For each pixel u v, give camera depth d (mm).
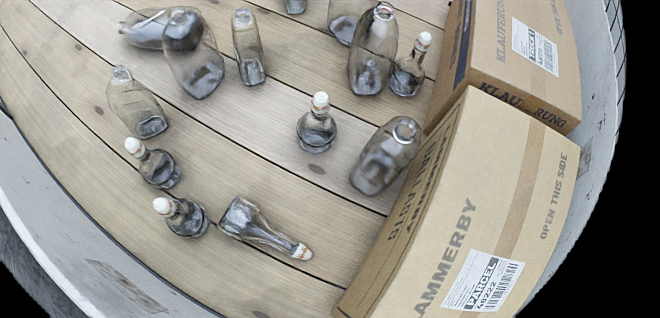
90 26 1015
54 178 719
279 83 875
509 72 523
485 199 403
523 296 263
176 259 628
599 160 339
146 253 631
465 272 340
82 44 996
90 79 898
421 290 337
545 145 433
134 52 946
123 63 925
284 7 1017
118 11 1044
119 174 741
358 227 667
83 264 359
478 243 365
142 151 601
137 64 922
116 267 471
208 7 1029
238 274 614
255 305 569
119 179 733
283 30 969
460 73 593
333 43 939
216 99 855
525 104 520
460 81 577
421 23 973
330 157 763
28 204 382
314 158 763
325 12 1002
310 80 877
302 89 864
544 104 488
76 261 347
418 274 353
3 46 1000
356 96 847
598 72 483
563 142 427
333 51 924
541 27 590
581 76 601
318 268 618
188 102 852
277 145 784
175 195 717
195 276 607
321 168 749
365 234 656
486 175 424
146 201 705
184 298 555
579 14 681
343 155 764
